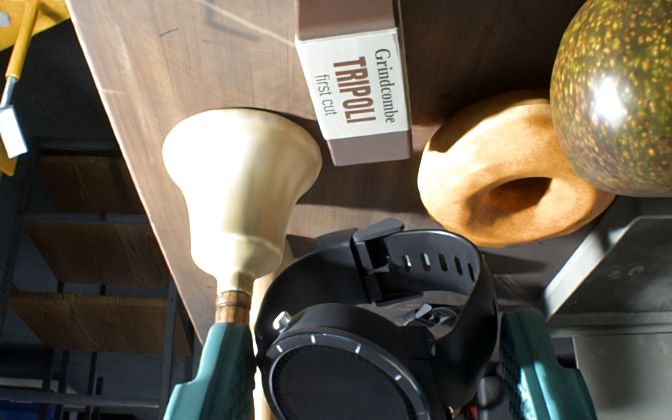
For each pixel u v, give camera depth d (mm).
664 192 195
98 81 280
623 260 436
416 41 262
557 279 459
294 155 311
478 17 250
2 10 800
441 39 261
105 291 2740
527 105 266
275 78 281
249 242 291
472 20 252
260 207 298
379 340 151
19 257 2601
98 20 249
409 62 273
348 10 216
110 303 1700
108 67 272
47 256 1979
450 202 299
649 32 178
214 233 292
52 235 1857
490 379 598
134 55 267
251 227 293
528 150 268
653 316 525
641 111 179
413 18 251
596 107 190
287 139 305
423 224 396
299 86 286
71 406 4037
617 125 185
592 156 199
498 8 246
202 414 144
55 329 1885
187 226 396
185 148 307
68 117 1807
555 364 148
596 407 491
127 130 311
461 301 504
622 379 501
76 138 1895
